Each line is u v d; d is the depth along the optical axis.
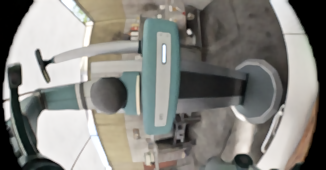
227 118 0.945
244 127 0.678
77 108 0.202
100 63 0.300
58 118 0.786
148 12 1.327
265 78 0.338
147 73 0.160
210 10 0.922
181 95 0.409
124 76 0.235
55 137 0.628
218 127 1.091
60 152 0.629
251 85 0.464
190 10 1.184
